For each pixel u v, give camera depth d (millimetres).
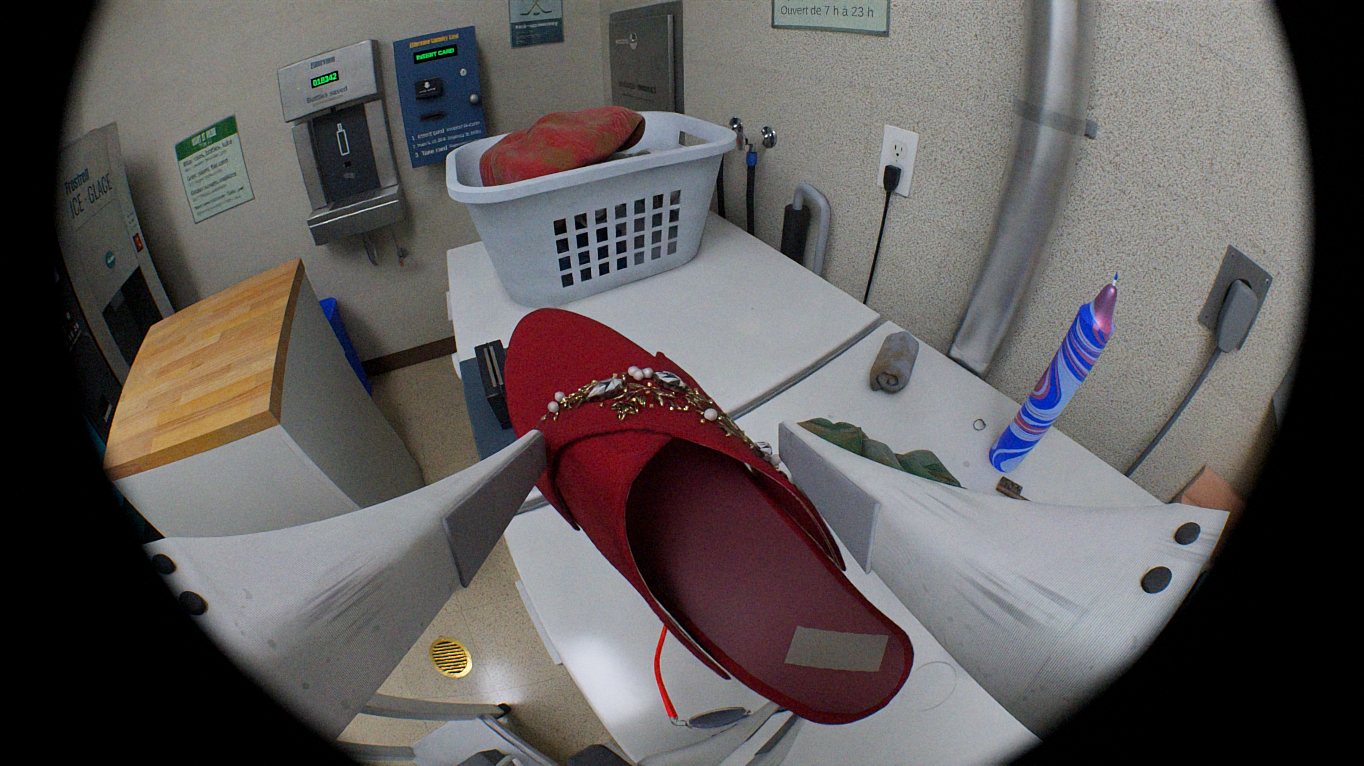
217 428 261
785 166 894
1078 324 249
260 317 538
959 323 503
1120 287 313
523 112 1567
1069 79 284
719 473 139
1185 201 204
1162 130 223
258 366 418
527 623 687
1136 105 252
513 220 555
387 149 1241
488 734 229
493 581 798
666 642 216
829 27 676
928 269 629
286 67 843
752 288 726
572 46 1566
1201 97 149
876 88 636
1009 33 395
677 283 746
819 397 490
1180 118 191
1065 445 316
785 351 576
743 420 466
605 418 113
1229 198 129
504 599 748
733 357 570
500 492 73
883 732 86
